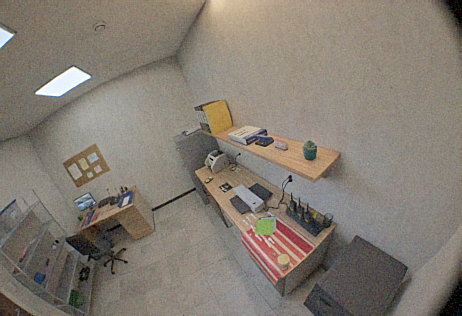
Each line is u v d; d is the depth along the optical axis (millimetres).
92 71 1454
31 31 311
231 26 965
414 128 277
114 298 1318
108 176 2551
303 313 815
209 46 1392
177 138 2512
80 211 2410
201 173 2196
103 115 2265
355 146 587
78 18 524
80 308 951
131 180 2762
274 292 1135
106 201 2413
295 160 786
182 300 1290
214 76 1629
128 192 2473
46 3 242
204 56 1595
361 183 606
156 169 2919
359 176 610
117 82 2219
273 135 1171
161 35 1465
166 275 1653
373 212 554
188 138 2362
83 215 2253
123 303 1256
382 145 443
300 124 893
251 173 1806
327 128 716
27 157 1491
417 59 171
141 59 1992
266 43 799
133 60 1873
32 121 1395
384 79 334
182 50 2097
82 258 1857
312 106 749
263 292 1177
